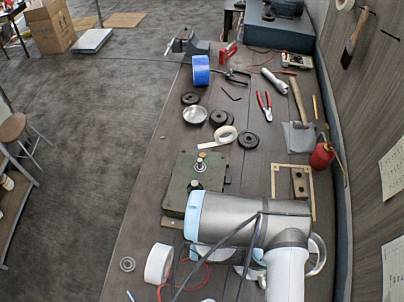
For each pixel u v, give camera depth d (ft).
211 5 11.637
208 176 2.383
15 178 5.249
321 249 2.069
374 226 1.469
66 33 9.302
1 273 3.960
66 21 9.070
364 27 1.941
